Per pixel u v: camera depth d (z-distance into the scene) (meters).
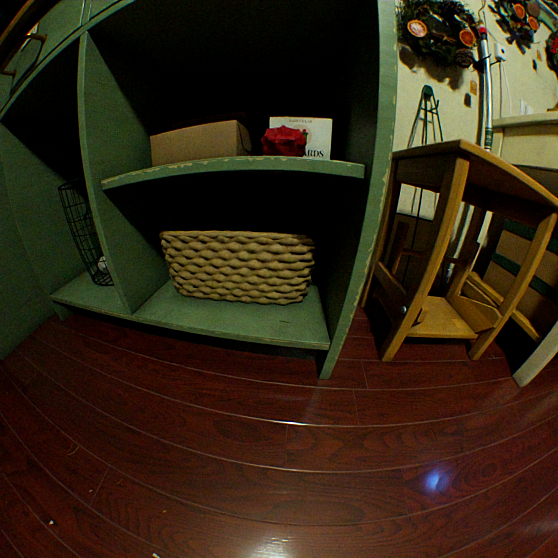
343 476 0.210
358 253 0.224
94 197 0.227
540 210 0.163
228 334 0.336
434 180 0.234
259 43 0.200
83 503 0.124
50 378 0.289
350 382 0.360
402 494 0.167
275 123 0.268
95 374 0.332
